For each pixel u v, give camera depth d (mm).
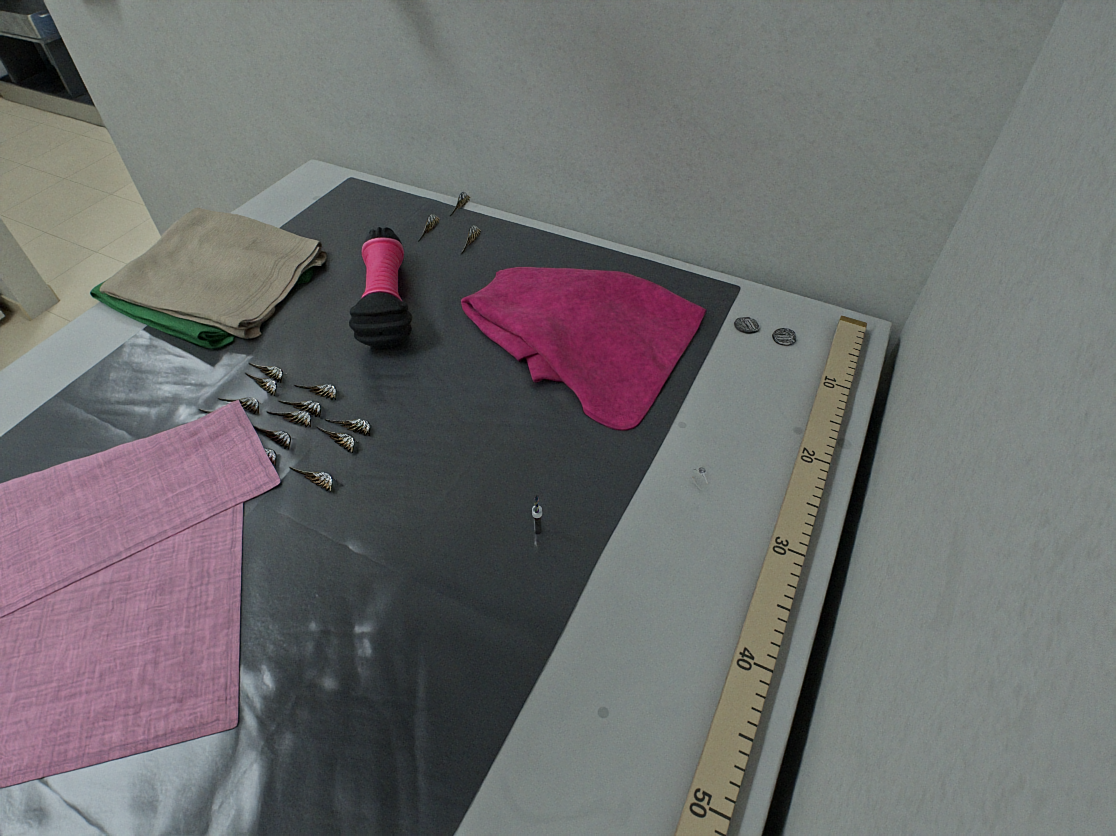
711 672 453
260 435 593
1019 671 198
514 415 609
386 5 743
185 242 754
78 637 465
